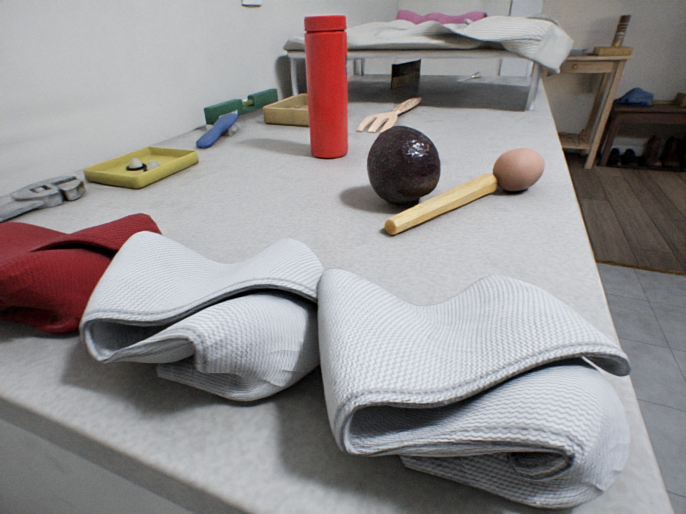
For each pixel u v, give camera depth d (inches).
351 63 52.41
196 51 26.64
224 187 17.48
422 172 13.52
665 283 70.30
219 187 17.50
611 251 80.30
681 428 45.90
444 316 7.80
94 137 21.00
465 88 40.58
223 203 15.90
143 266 8.21
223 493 6.03
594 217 94.03
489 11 62.63
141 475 6.91
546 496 5.49
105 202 16.38
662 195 104.06
